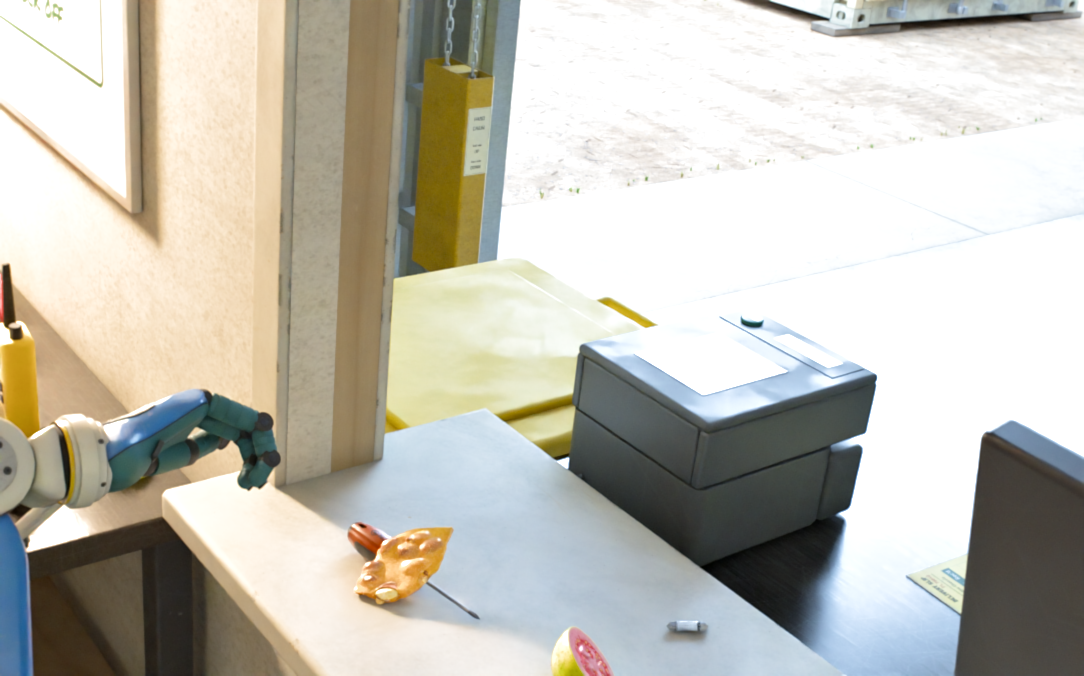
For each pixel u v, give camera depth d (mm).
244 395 1266
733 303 4353
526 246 4634
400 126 1152
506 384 1665
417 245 3206
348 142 1127
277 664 1319
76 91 1447
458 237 3069
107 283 1515
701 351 1367
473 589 1110
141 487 1384
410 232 3518
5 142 1732
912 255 4924
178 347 1378
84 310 1596
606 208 5069
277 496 1208
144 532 1333
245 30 1132
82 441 938
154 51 1294
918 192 5627
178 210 1315
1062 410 3867
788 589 1296
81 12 1394
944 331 4310
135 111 1342
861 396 1356
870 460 1544
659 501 1301
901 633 1248
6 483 898
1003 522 771
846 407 1347
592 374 1349
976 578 807
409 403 1596
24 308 1736
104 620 1755
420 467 1278
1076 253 5121
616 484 1350
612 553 1178
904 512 1446
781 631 1099
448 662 1023
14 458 905
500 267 2039
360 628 1050
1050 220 5458
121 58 1328
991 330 4355
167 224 1343
